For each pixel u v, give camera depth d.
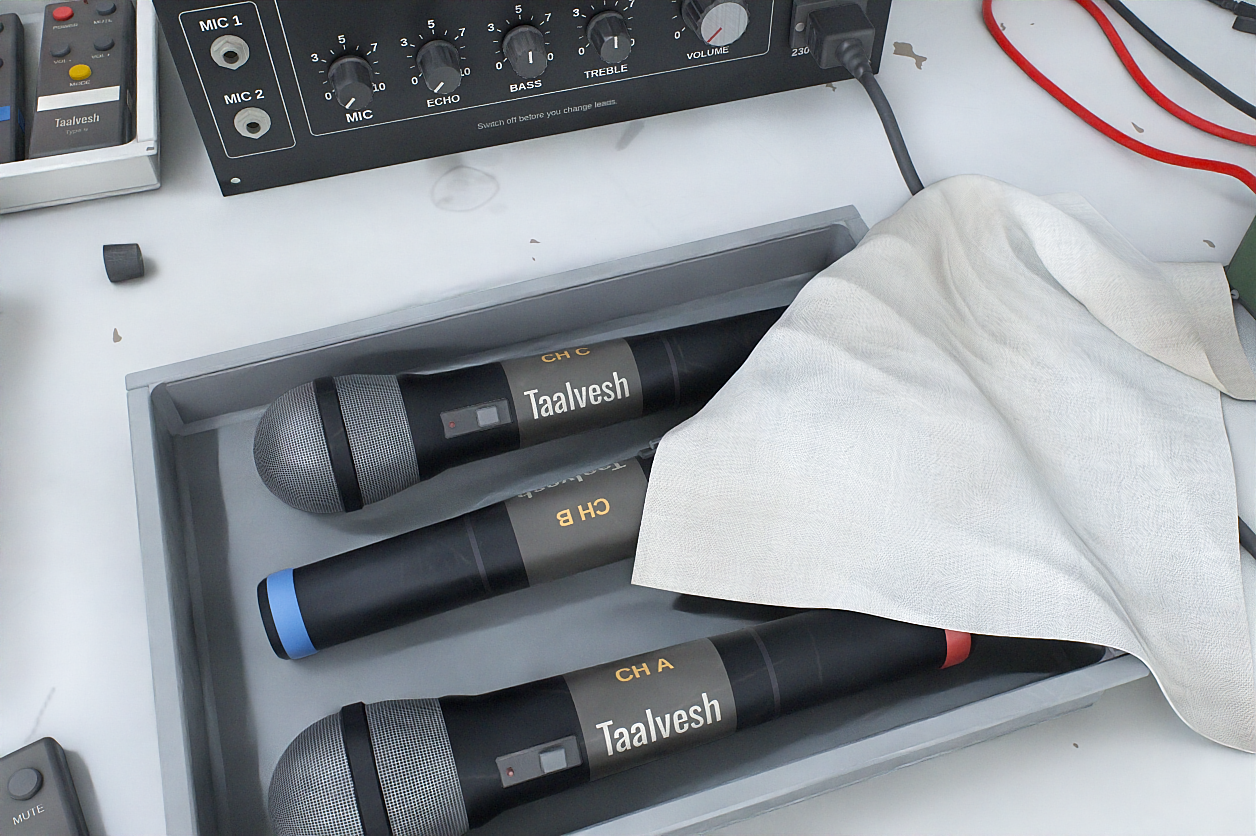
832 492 0.426
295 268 0.555
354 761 0.355
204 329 0.532
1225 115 0.617
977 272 0.532
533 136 0.607
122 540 0.467
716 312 0.531
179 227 0.571
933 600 0.409
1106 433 0.490
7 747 0.417
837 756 0.377
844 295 0.467
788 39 0.604
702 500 0.427
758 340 0.481
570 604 0.444
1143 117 0.616
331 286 0.548
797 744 0.412
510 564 0.422
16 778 0.394
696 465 0.430
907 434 0.439
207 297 0.544
